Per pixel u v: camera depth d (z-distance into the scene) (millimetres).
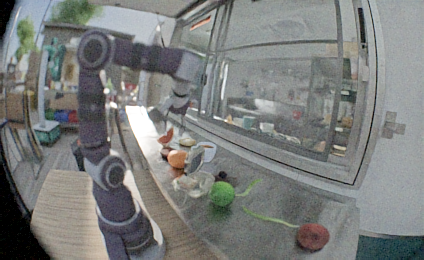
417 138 199
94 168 120
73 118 1518
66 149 938
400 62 248
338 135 1800
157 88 1469
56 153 703
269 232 190
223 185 261
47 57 603
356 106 361
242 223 211
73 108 1802
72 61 3231
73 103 1797
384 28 273
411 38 208
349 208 233
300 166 404
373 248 177
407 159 213
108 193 129
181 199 247
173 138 603
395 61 260
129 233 129
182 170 367
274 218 226
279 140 515
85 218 128
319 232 165
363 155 286
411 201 157
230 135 618
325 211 241
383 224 200
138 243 128
